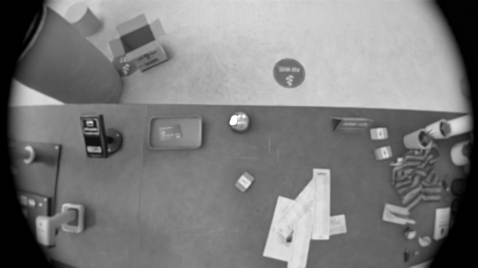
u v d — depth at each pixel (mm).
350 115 781
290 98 1742
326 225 697
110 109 778
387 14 1949
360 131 760
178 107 781
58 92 1171
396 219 645
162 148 731
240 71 1788
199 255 676
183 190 720
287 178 731
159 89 1748
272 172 735
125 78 1768
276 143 757
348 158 747
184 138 752
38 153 730
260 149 752
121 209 703
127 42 1605
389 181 730
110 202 707
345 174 735
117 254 670
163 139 750
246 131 753
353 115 781
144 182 723
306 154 749
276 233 692
